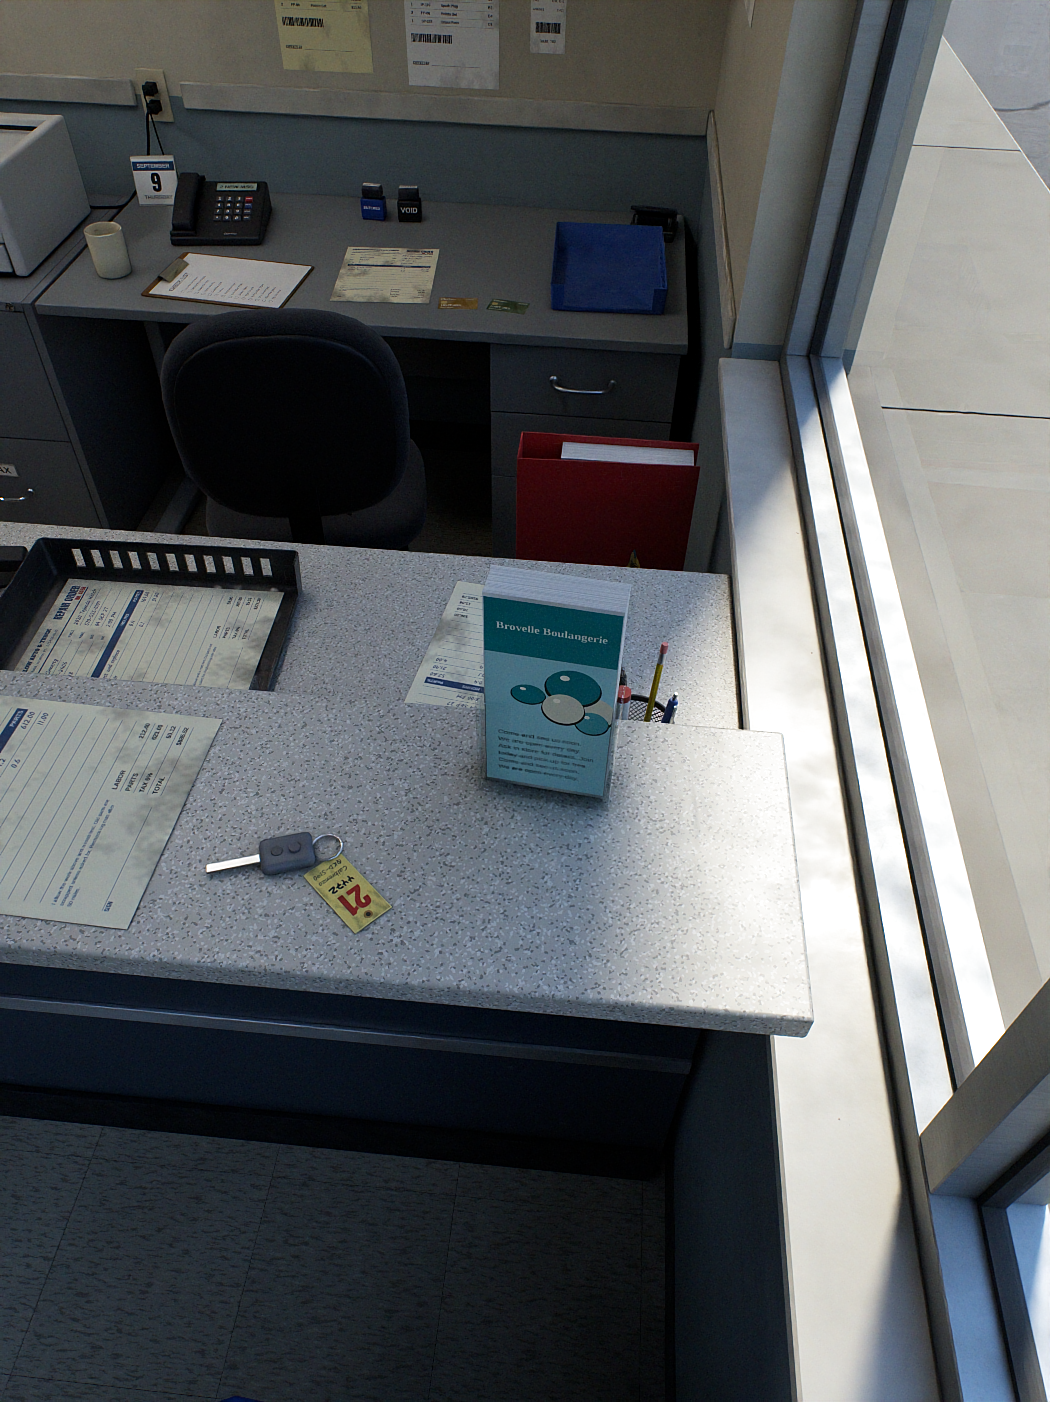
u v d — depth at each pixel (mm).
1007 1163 691
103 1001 1366
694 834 829
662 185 2500
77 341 2422
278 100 2427
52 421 2433
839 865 986
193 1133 1686
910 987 862
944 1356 693
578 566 1330
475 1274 1559
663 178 2488
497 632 731
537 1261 1573
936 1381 695
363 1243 1585
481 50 2320
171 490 2944
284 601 1265
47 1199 1620
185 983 1303
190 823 826
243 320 1636
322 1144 1668
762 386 1611
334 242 2389
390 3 2271
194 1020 1370
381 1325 1509
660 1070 1352
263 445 1798
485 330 2106
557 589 709
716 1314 1121
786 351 1614
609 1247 1589
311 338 1645
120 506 2709
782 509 1386
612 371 2163
